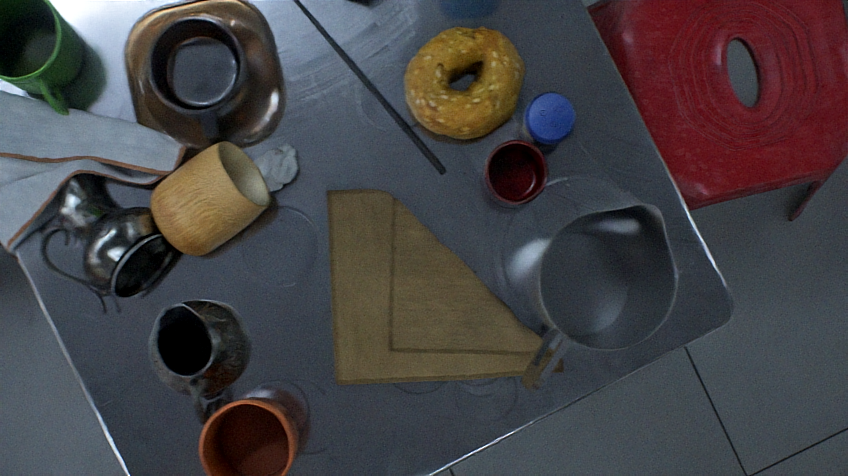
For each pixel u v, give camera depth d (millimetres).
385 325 1314
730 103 1628
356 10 1326
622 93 1324
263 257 1317
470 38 1287
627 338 1175
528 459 2058
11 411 2058
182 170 1248
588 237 1315
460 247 1318
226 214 1234
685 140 1625
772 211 2073
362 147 1321
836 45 1628
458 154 1321
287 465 1210
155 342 1213
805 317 2068
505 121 1307
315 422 1312
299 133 1322
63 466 2056
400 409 1312
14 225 1306
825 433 2062
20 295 2064
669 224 1320
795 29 1632
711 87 1629
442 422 1312
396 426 1312
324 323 1315
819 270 2070
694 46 1630
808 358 2065
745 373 2064
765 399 2063
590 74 1324
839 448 2061
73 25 1324
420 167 1321
